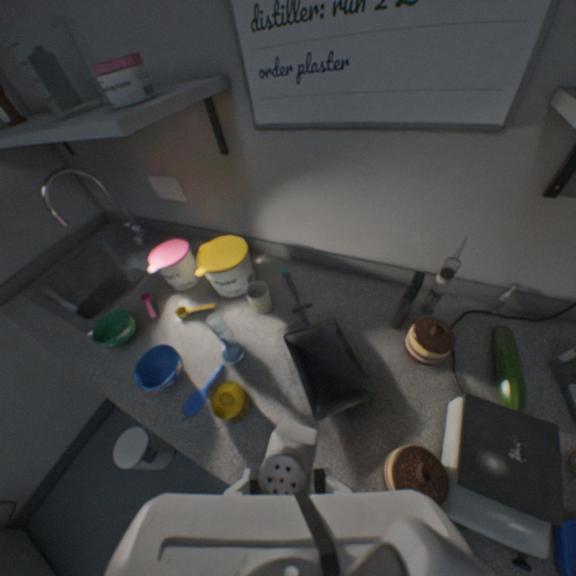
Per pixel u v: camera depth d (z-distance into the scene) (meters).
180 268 0.700
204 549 0.116
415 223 0.519
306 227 0.667
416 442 0.417
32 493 1.061
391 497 0.151
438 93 0.336
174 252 0.705
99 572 0.910
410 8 0.282
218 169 0.643
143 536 0.119
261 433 0.465
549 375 0.449
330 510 0.142
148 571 0.099
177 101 0.367
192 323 0.672
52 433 1.119
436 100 0.343
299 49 0.366
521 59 0.272
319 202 0.586
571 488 0.331
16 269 0.882
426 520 0.129
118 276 1.133
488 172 0.390
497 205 0.420
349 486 0.390
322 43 0.349
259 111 0.469
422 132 0.390
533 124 0.319
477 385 0.462
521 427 0.340
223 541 0.120
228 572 0.102
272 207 0.664
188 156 0.652
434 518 0.127
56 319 0.762
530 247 0.446
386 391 0.483
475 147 0.373
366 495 0.154
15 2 0.490
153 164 0.738
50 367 1.065
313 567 0.097
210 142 0.587
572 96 0.246
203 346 0.617
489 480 0.306
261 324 0.638
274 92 0.431
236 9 0.357
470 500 0.311
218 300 0.716
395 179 0.468
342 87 0.382
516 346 0.459
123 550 0.110
